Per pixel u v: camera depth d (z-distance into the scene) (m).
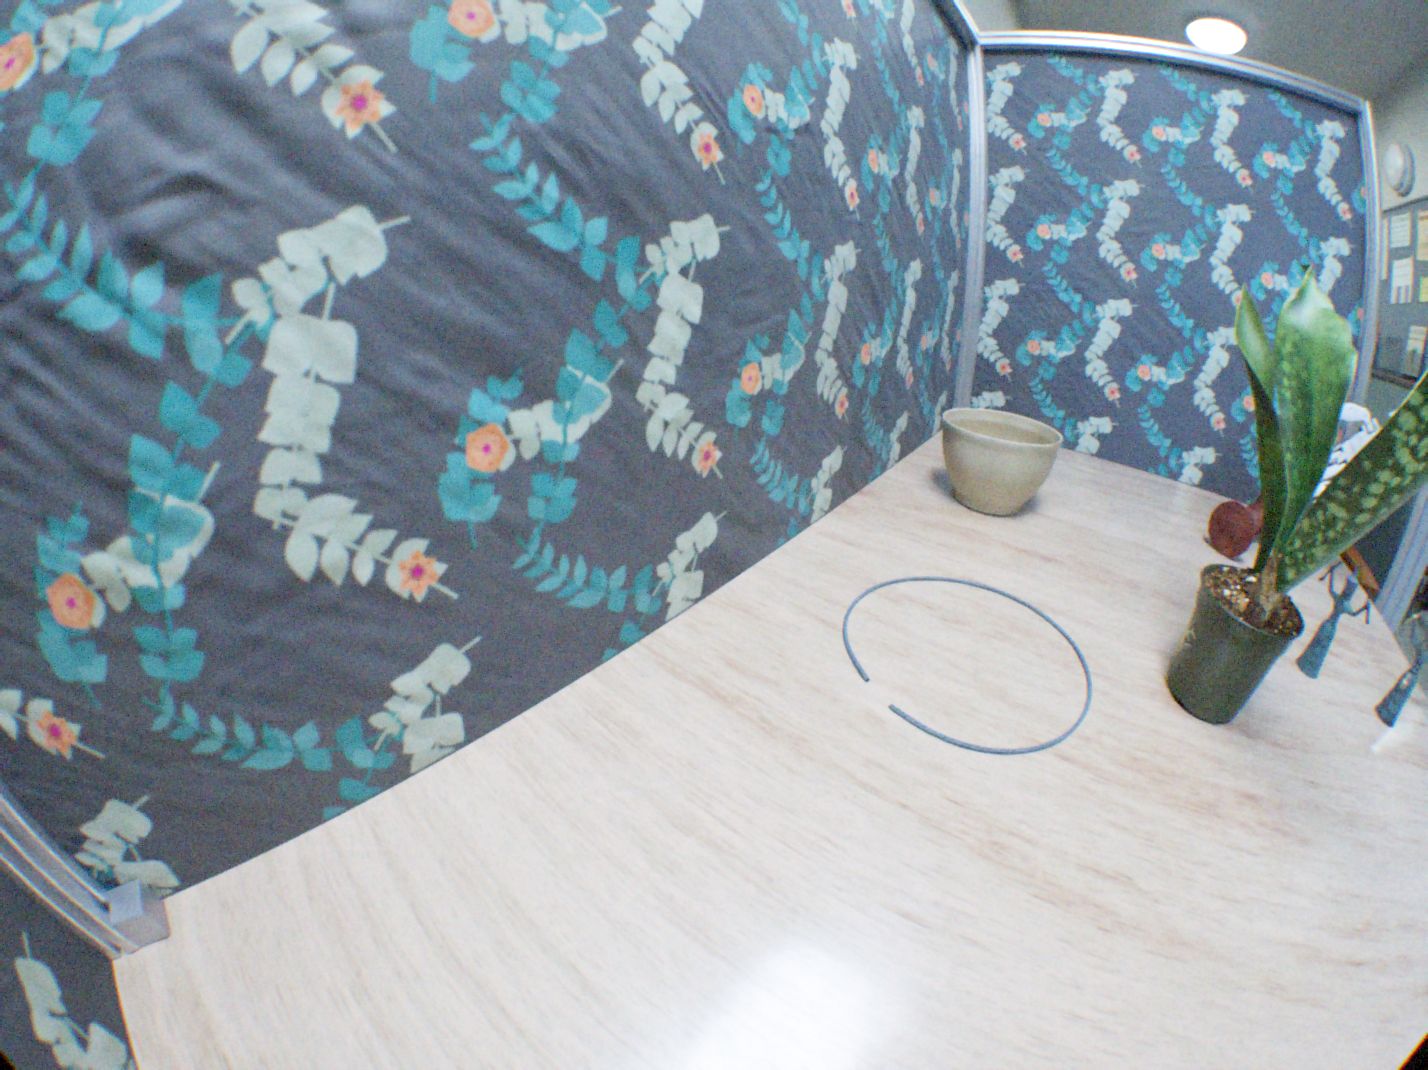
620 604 0.355
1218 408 0.595
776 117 0.336
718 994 0.148
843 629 0.388
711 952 0.168
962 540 0.522
